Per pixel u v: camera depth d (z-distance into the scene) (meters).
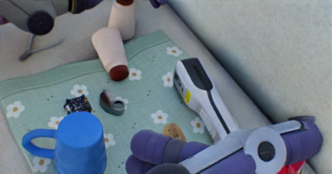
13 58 0.825
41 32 0.676
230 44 0.882
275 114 0.835
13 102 0.756
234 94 0.864
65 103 0.766
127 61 0.869
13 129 0.720
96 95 0.799
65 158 0.623
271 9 0.744
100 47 0.825
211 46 0.945
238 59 0.876
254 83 0.858
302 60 0.723
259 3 0.765
